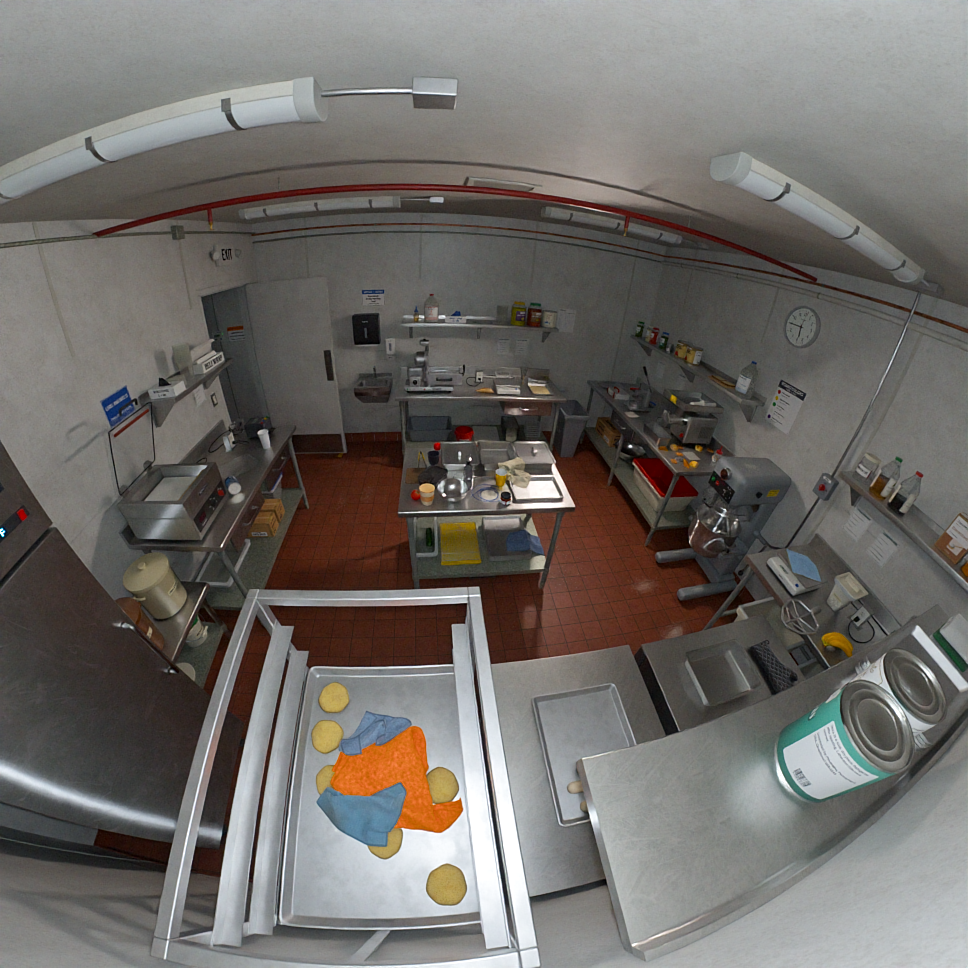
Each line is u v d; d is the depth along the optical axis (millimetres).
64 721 543
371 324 3531
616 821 390
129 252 1374
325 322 3279
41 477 1003
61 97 235
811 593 1686
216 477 1859
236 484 2044
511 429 4075
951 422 1086
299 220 2845
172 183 940
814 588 1681
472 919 456
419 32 350
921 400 1244
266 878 406
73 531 1187
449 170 1360
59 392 1081
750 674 1251
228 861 345
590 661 1303
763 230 1372
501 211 2727
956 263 595
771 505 2341
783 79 299
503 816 400
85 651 684
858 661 576
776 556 1947
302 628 2290
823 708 396
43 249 826
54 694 538
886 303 1332
